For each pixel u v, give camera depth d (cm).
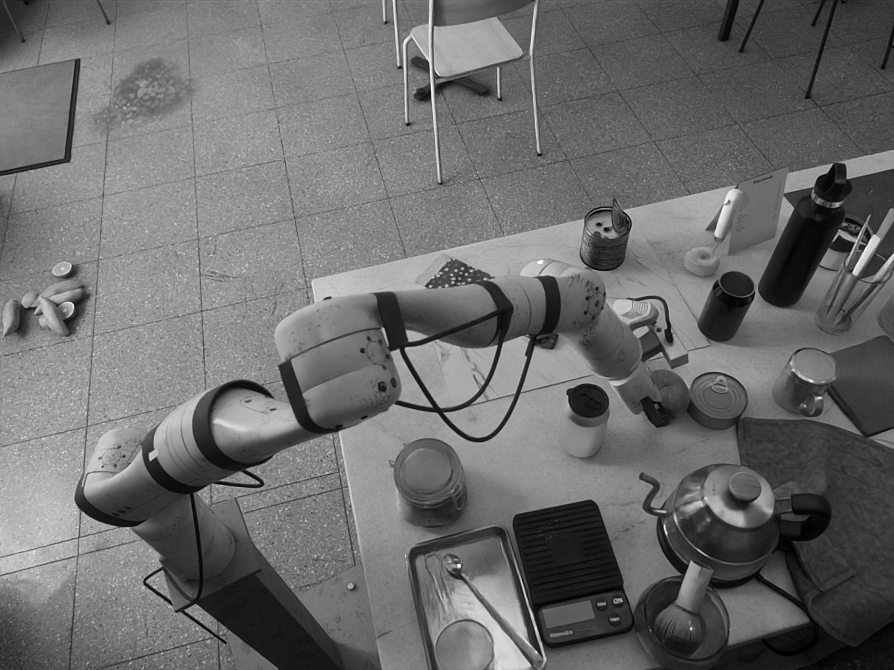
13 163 312.9
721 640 86.2
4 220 291.9
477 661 87.4
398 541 98.3
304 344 56.2
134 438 83.4
